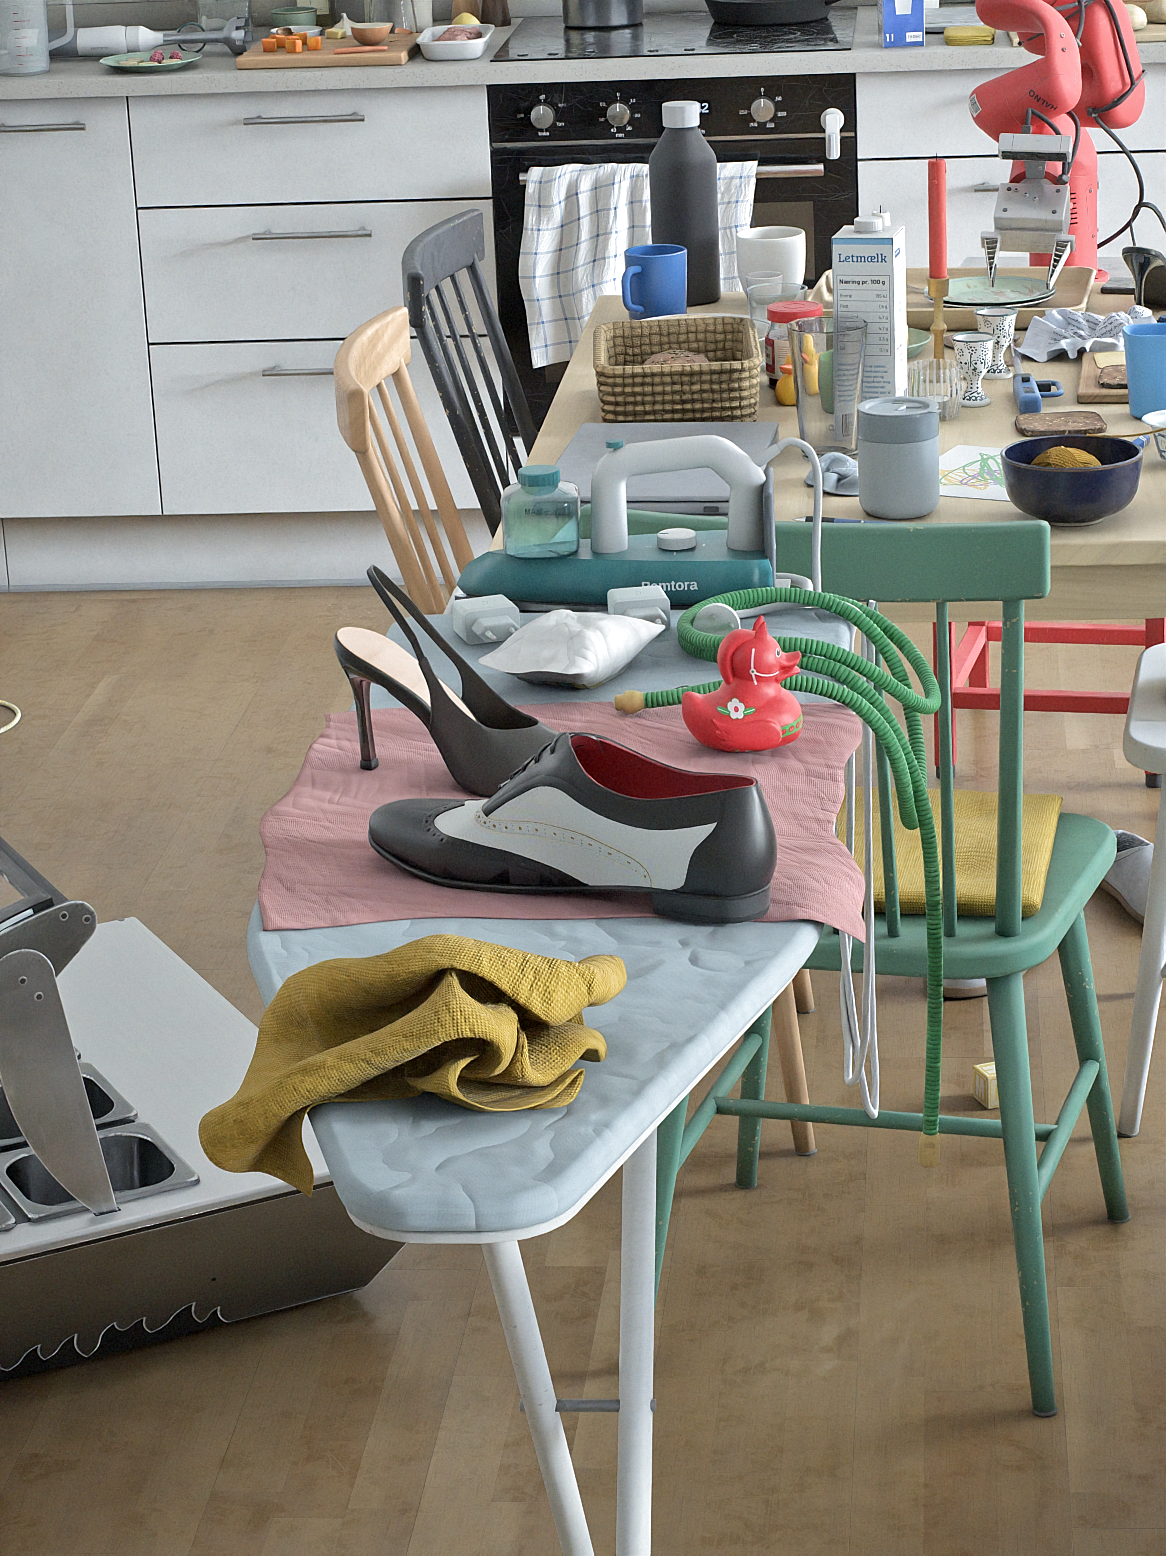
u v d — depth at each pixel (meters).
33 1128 3.479
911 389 4.339
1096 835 3.694
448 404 4.483
